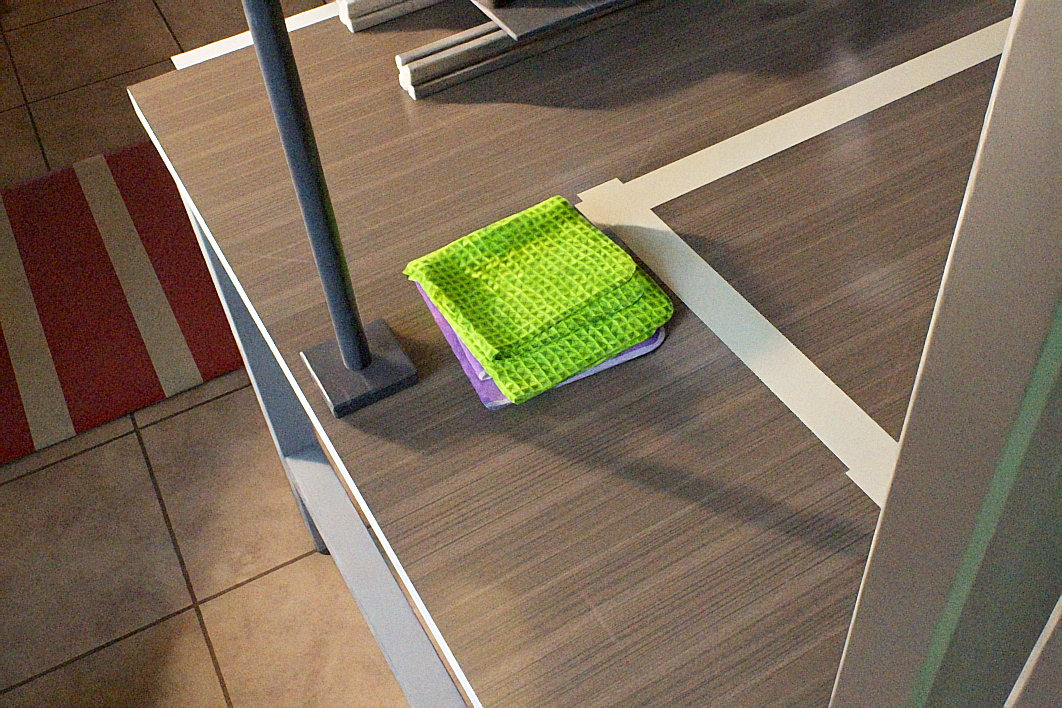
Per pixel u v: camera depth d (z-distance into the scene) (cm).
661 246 79.5
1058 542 12.8
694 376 70.7
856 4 100.0
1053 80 9.1
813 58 94.5
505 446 68.0
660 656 57.5
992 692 15.3
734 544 61.9
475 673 57.7
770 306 74.5
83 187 209.4
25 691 138.1
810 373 70.1
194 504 156.2
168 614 144.1
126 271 191.9
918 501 13.4
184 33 247.7
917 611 14.4
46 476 161.9
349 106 95.1
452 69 95.3
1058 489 12.4
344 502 126.7
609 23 100.1
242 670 137.7
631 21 101.0
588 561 61.9
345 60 100.3
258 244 83.3
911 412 12.7
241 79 99.5
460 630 59.5
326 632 140.4
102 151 218.3
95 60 242.7
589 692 56.5
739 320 73.8
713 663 57.0
